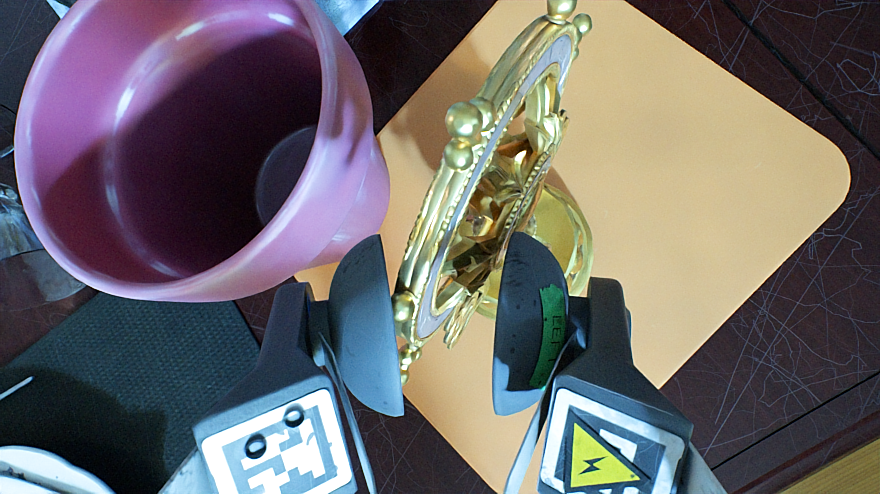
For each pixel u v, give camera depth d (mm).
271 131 285
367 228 255
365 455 66
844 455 236
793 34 252
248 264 161
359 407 278
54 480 287
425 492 264
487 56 284
